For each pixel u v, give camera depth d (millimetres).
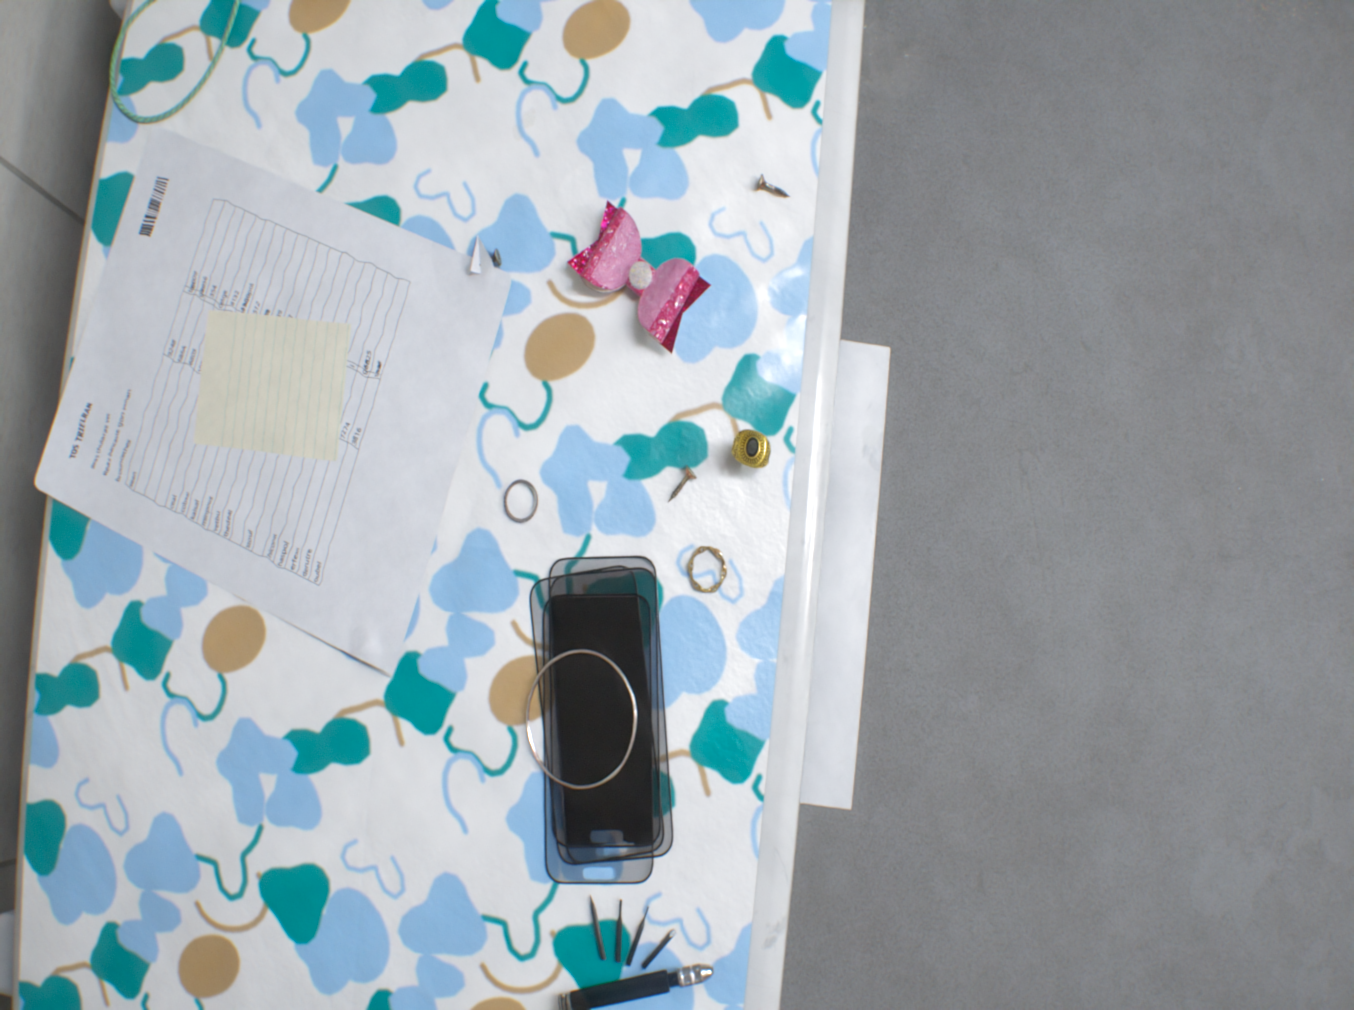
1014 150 1689
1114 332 1669
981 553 1643
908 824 1614
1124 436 1657
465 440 793
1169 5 1710
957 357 1664
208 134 809
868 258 1674
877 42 1699
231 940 765
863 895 1606
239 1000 762
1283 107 1700
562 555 787
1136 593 1640
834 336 804
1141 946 1601
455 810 774
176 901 767
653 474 792
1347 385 1667
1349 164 1694
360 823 773
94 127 986
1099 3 1709
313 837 771
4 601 913
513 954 767
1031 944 1601
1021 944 1601
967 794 1617
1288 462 1657
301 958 765
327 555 786
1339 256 1682
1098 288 1674
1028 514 1648
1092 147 1690
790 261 804
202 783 773
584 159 808
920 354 1664
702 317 800
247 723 777
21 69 851
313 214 804
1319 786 1620
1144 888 1608
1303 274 1679
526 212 805
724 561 785
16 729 943
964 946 1601
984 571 1641
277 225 803
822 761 798
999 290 1672
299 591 783
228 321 797
